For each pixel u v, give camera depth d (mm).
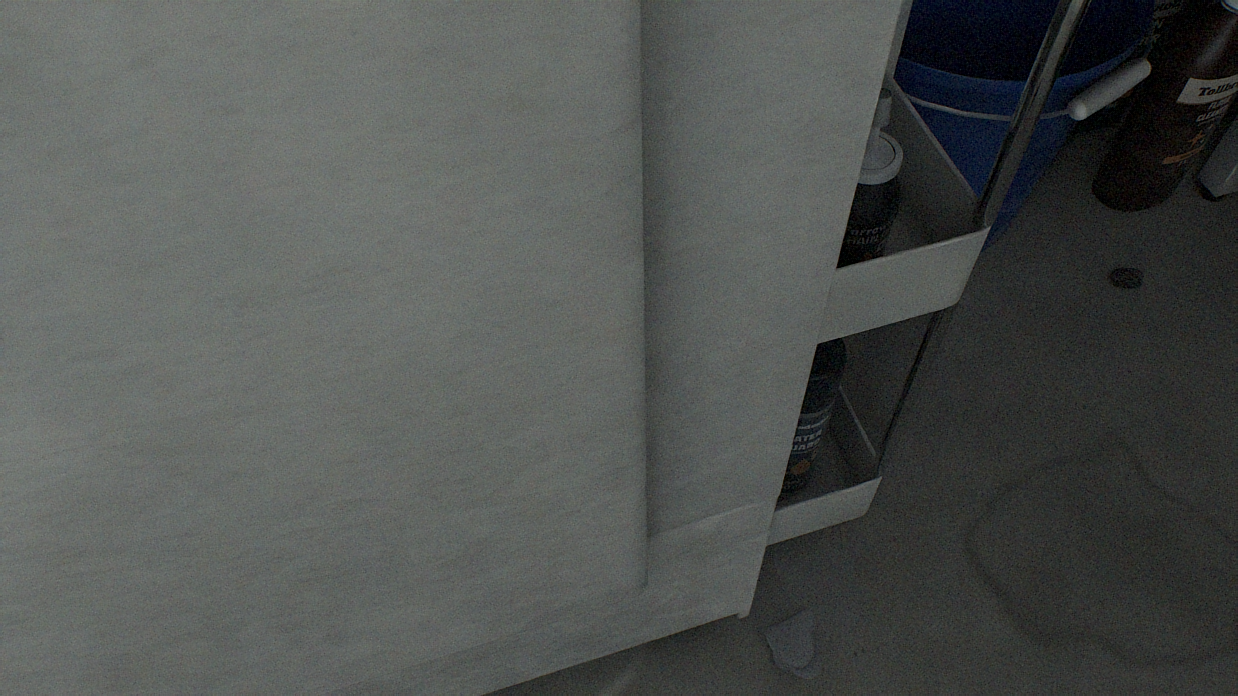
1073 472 834
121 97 202
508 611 501
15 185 211
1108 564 787
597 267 296
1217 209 1005
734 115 305
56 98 198
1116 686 731
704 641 756
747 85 296
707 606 694
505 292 292
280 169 229
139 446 297
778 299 398
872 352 909
